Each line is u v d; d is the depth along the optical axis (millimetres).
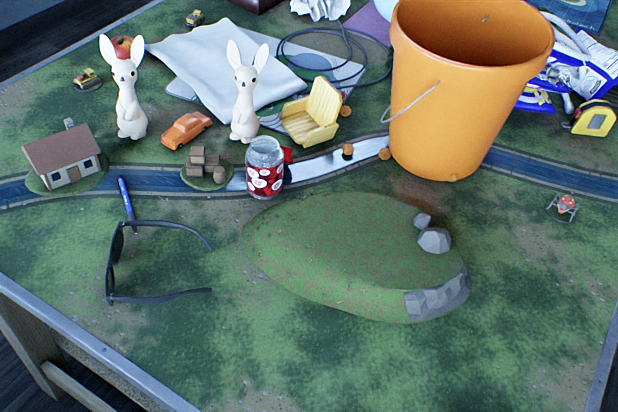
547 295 893
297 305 852
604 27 1468
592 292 902
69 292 845
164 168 1032
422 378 785
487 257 937
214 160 1013
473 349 820
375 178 1048
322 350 804
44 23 2875
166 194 989
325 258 860
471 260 930
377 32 1394
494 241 961
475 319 855
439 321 848
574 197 1045
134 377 761
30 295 837
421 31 1031
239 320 829
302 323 832
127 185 998
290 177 1036
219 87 1188
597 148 1143
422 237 883
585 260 945
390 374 786
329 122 1097
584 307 882
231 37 1317
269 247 894
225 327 820
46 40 2846
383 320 841
